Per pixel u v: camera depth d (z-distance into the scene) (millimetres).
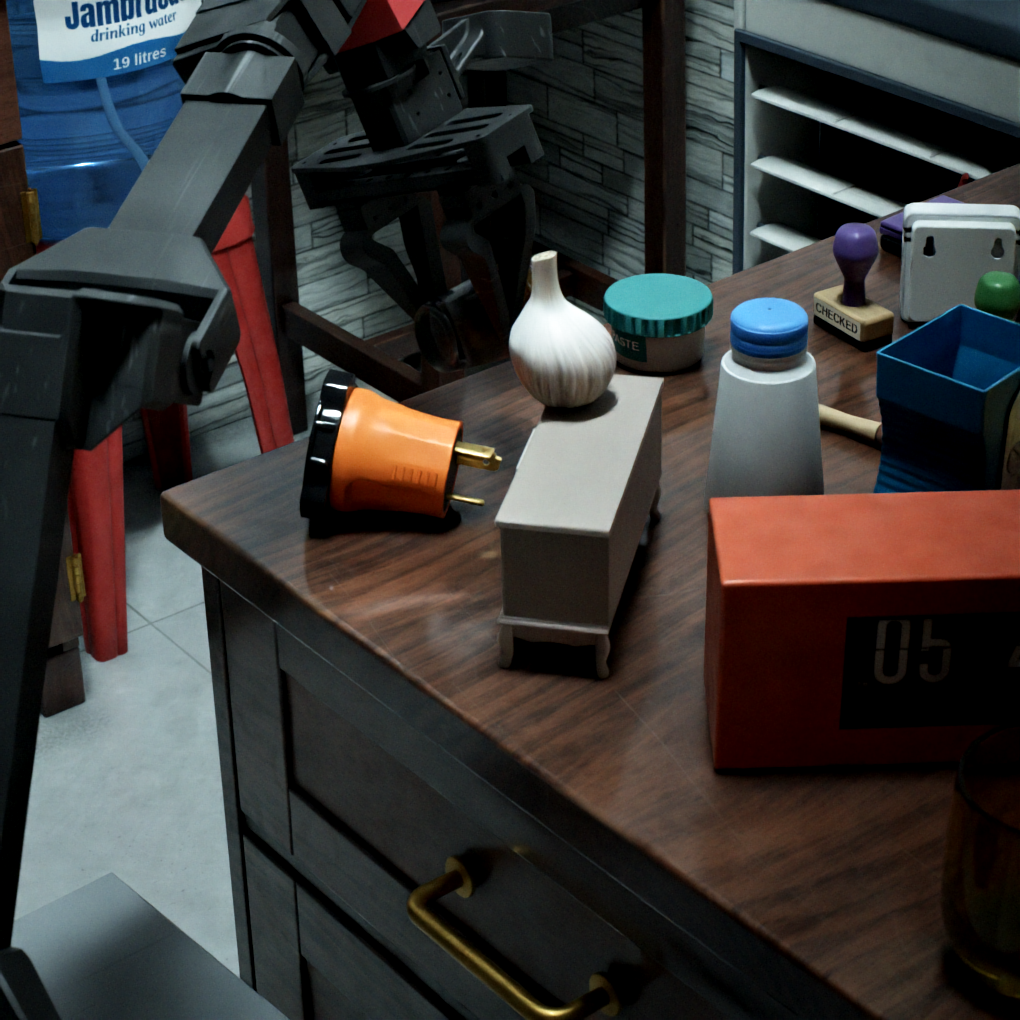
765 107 2025
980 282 1214
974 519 937
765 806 931
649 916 963
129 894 1186
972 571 902
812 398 1106
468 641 1067
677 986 966
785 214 2084
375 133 1169
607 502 1016
